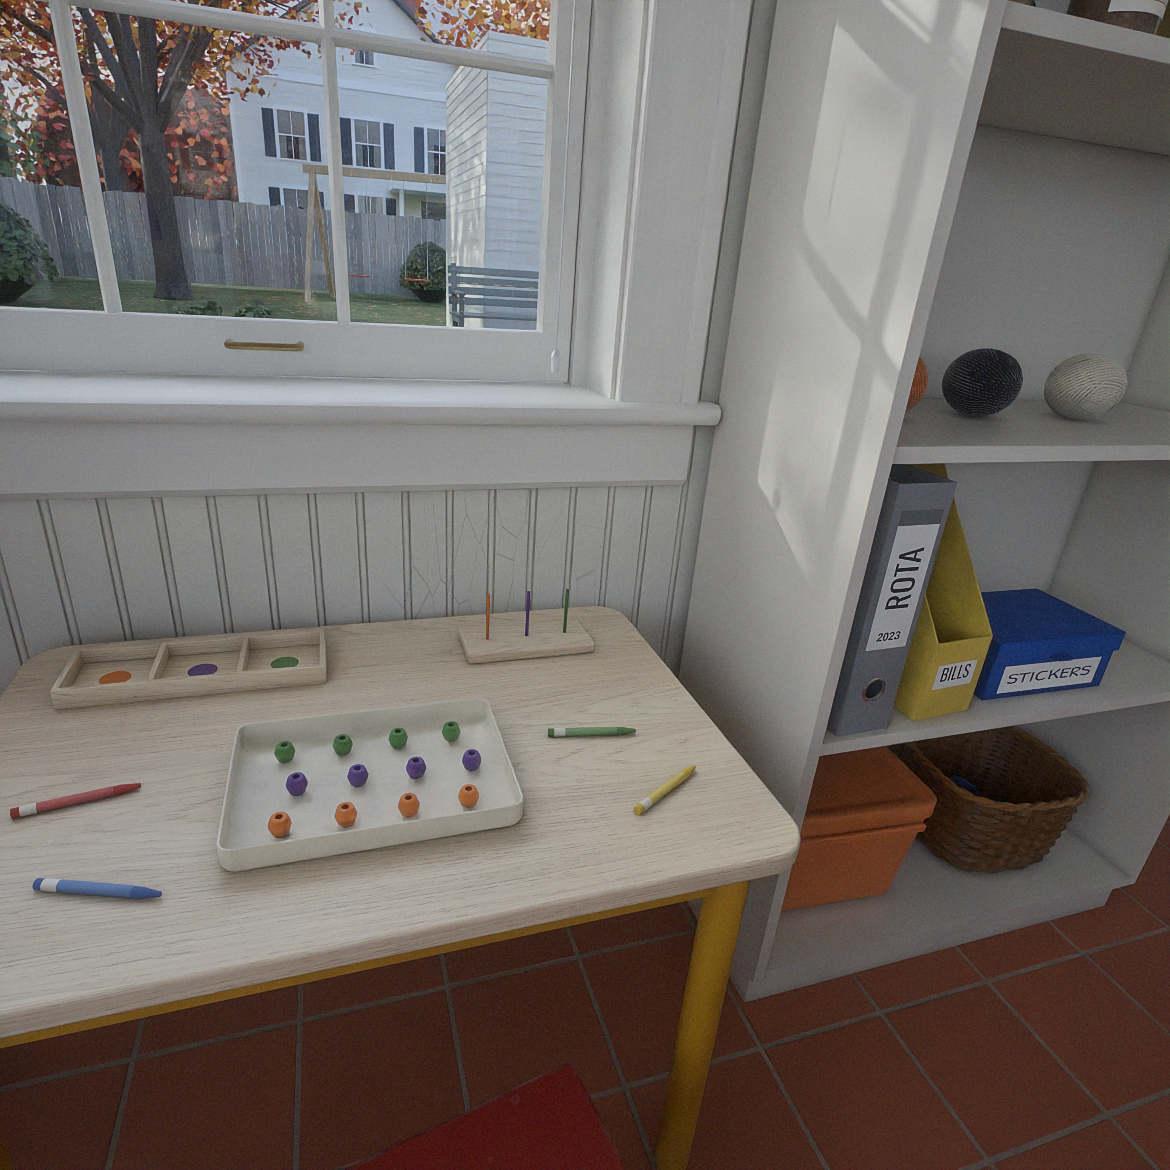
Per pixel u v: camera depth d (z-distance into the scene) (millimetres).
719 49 826
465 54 878
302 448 865
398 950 525
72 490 810
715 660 1054
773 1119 916
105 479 815
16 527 820
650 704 816
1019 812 1135
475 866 582
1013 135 951
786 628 879
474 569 1011
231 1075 921
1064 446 795
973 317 1046
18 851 564
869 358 715
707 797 678
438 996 1038
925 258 640
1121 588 1208
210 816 612
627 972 1094
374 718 731
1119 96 758
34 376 846
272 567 927
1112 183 1025
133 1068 921
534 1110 624
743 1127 905
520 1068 953
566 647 900
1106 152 1003
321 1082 920
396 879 564
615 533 1056
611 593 1096
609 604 1103
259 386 885
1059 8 901
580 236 985
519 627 935
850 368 742
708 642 1071
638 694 834
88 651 800
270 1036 969
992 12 569
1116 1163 897
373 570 968
